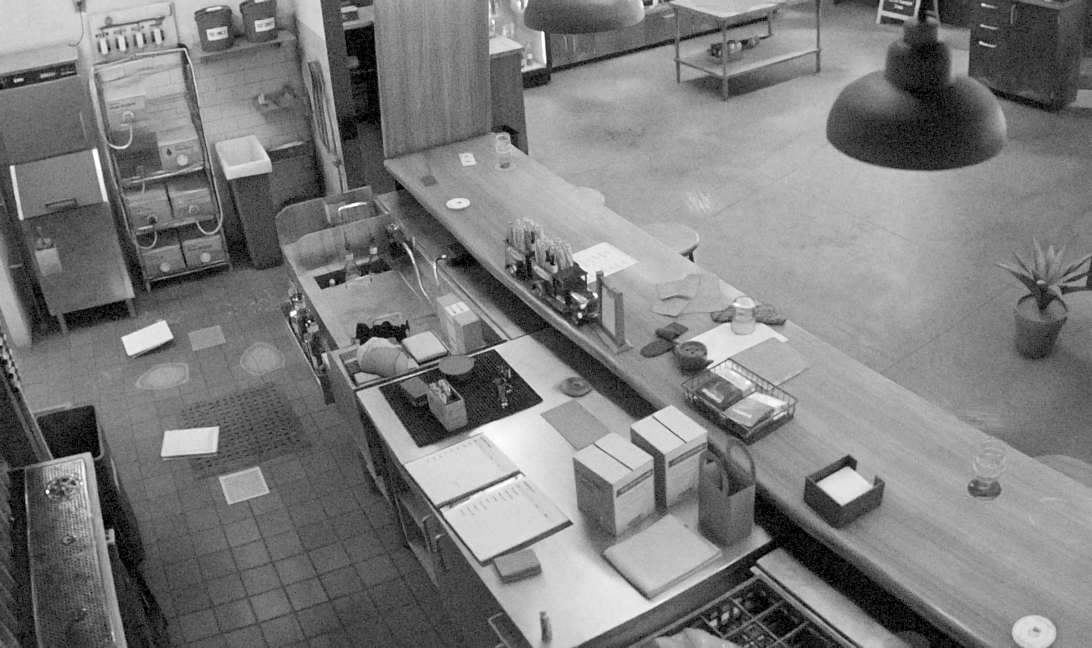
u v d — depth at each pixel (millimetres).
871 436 2196
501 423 2609
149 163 5296
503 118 6724
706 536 2075
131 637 1737
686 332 2806
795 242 5395
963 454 2057
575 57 9158
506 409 2676
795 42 8761
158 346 4410
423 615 2702
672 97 8177
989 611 1518
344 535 3108
